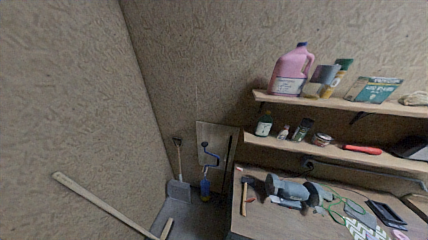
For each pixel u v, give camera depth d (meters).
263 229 0.736
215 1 0.577
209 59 0.734
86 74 0.580
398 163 0.646
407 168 0.618
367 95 0.537
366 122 0.726
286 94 0.606
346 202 0.897
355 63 0.584
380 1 0.464
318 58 0.607
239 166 1.172
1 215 0.408
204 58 0.737
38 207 0.490
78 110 0.570
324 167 1.007
